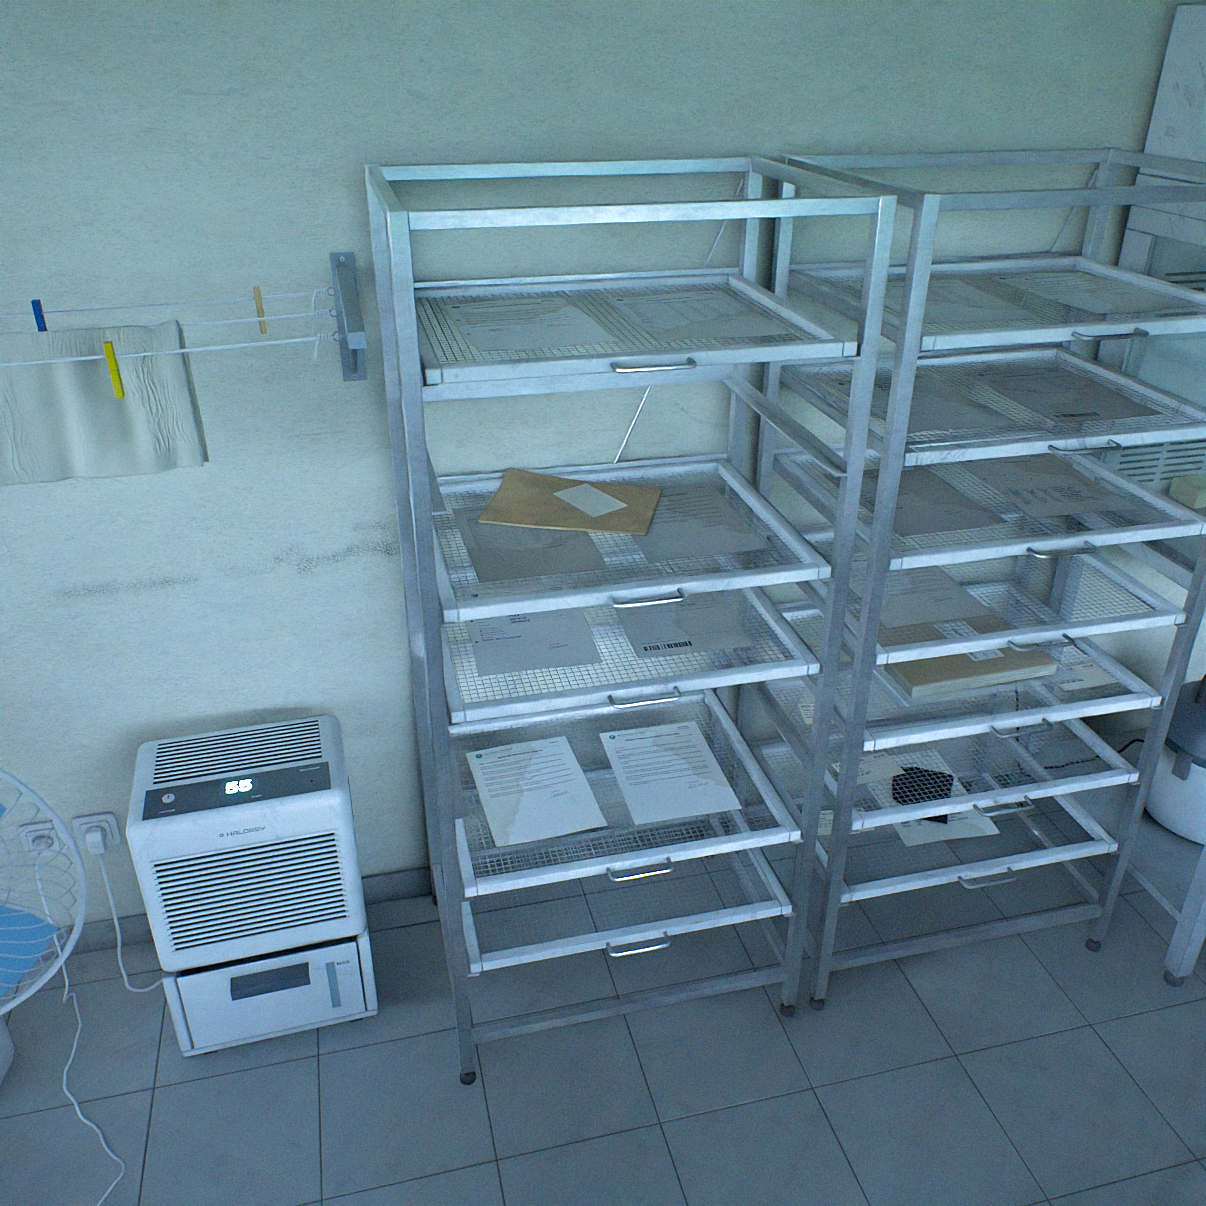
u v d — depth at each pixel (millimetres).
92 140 1650
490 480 2026
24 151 1634
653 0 1753
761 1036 2148
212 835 1835
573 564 1738
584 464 2100
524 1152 1926
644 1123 1977
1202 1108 2010
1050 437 1718
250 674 2130
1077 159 2016
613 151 1846
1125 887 2525
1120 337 1610
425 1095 2026
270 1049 2115
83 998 2224
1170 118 1988
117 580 1976
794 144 1916
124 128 1653
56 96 1612
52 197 1671
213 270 1776
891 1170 1898
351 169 1757
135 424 1561
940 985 2265
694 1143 1942
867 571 1751
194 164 1698
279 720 2194
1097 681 2106
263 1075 2063
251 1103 2010
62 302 1742
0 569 1914
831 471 1644
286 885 1922
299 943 1996
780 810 2018
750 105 1867
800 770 2441
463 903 2050
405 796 2358
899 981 2274
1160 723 2065
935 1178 1885
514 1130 1963
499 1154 1921
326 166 1746
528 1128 1967
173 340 1517
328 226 1788
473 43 1717
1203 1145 1944
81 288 1740
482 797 2063
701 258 1970
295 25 1646
